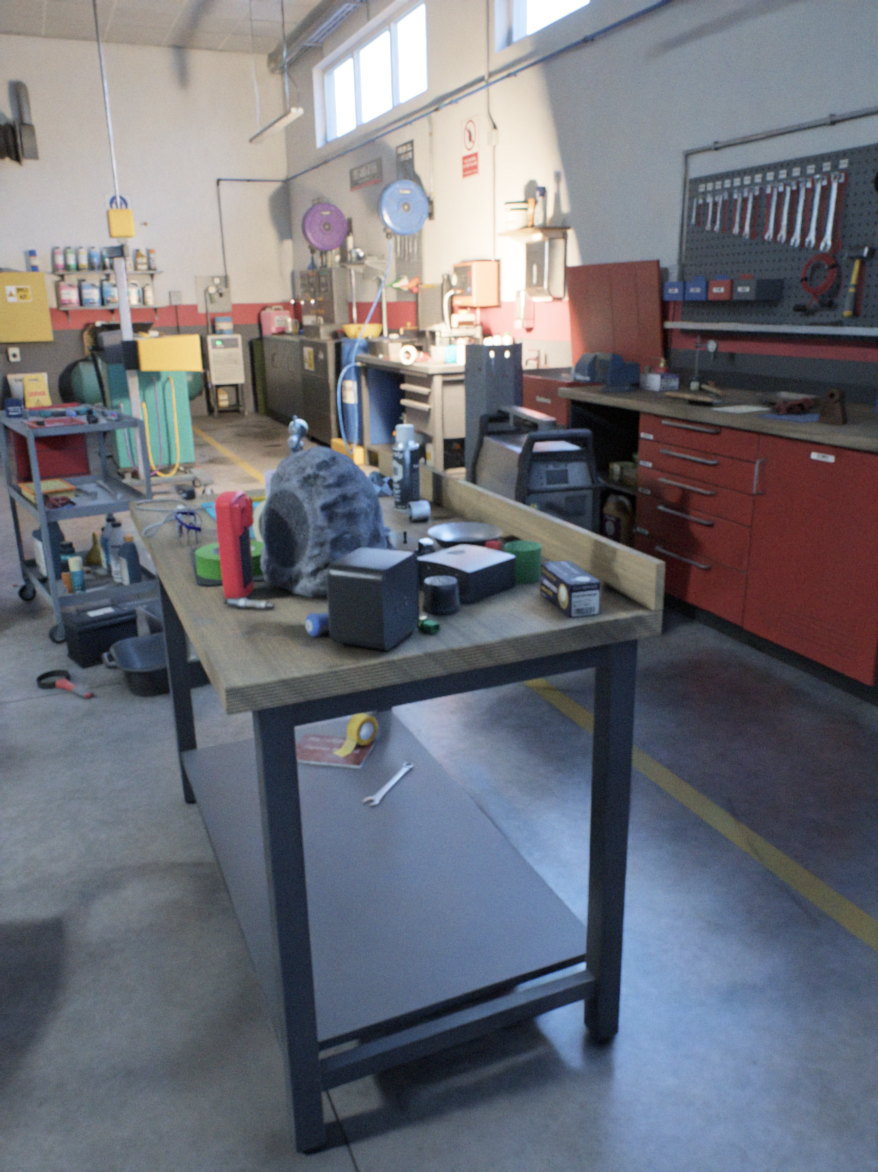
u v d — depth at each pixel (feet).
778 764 8.953
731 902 6.955
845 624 10.127
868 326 11.807
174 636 7.964
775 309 13.235
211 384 36.722
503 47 19.802
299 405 30.910
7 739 9.800
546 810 8.242
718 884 7.168
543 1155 4.947
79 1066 5.587
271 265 36.397
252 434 31.441
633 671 4.956
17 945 6.652
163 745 9.596
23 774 9.065
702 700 10.381
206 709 10.417
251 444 29.289
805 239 12.556
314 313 33.215
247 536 5.134
